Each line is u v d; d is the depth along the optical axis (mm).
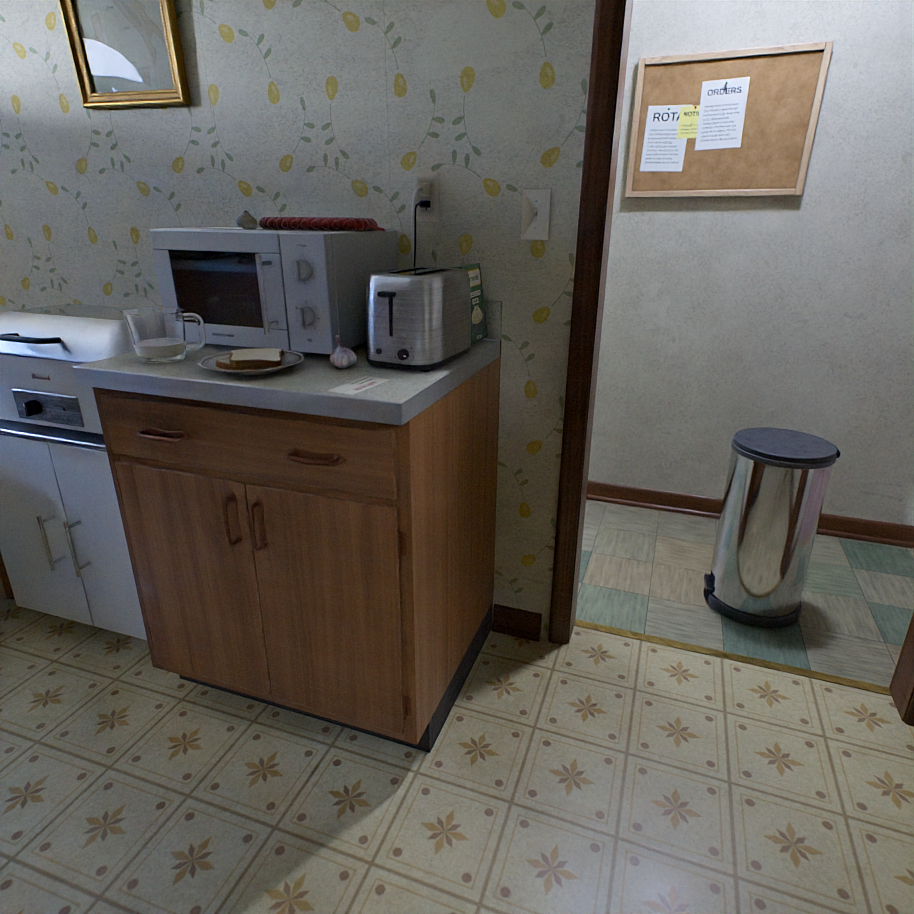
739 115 2171
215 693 1692
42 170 1955
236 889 1210
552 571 1823
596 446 2771
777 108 2130
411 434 1138
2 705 1657
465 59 1436
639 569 2289
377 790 1410
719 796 1404
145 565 1496
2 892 1211
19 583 1889
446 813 1358
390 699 1369
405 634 1302
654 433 2663
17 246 2098
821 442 1885
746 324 2398
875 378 2316
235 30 1596
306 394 1137
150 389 1263
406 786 1420
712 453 2609
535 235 1509
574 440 1648
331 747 1522
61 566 1790
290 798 1392
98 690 1705
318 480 1227
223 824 1335
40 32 1790
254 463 1269
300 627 1388
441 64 1457
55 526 1737
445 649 1515
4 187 2030
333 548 1275
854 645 1898
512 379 1661
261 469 1268
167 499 1392
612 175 1455
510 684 1726
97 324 1549
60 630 1948
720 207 2295
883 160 2094
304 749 1516
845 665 1814
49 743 1539
